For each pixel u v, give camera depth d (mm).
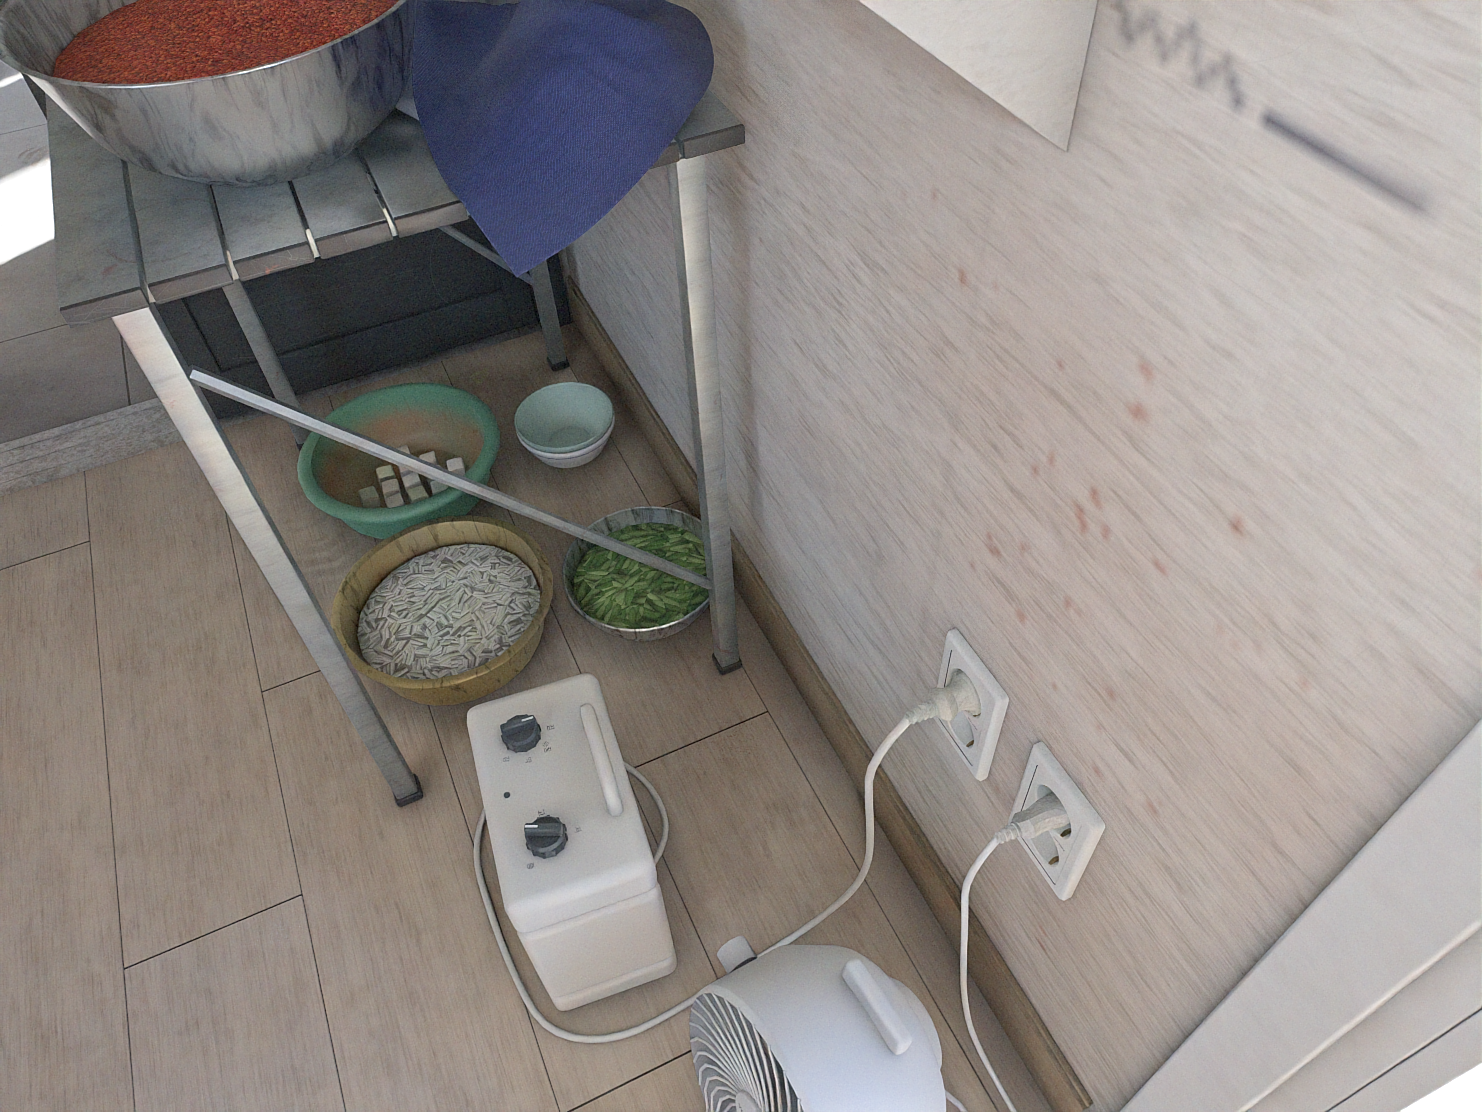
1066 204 513
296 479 1529
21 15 672
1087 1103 881
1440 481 378
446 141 712
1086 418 559
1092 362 538
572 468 1520
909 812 1058
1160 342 486
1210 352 459
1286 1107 613
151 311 689
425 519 1391
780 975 791
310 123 647
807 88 719
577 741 931
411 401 1521
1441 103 331
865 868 991
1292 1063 572
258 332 1411
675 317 1214
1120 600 589
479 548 1337
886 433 796
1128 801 657
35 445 1597
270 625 1356
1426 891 438
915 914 1077
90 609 1386
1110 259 498
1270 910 561
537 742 931
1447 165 336
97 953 1085
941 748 919
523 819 884
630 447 1544
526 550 1303
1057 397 576
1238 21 388
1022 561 674
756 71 784
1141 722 612
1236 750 540
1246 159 406
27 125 2280
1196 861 610
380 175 707
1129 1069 794
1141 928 699
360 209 681
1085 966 802
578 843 868
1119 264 493
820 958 803
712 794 1174
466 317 1672
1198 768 576
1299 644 472
